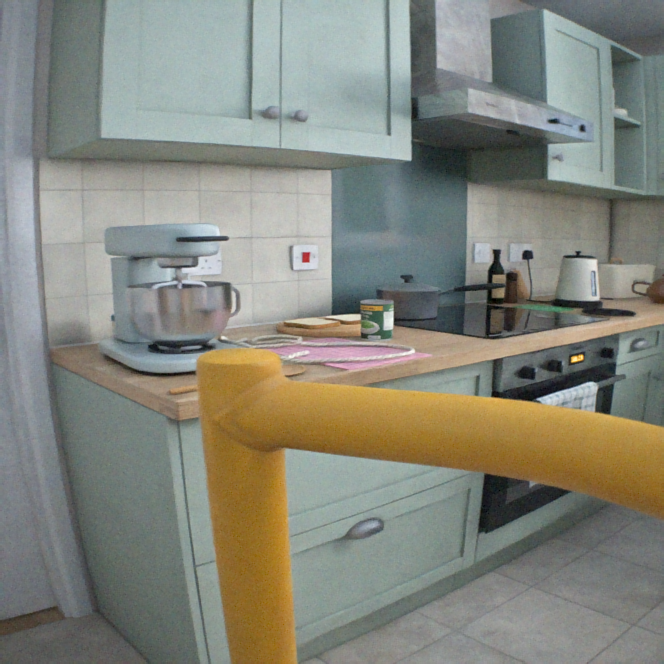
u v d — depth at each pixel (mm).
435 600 1725
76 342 1484
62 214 1399
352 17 1412
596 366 1884
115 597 1474
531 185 2299
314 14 1344
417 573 1553
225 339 1301
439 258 2214
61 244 1413
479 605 1688
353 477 1335
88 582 1613
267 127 1331
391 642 1521
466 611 1660
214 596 1155
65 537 1538
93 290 1486
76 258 1443
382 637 1545
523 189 2451
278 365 630
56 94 1270
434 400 559
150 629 1335
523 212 2475
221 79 1245
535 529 1873
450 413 542
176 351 1211
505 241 2433
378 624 1588
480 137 1884
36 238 1381
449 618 1628
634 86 2378
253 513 641
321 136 1423
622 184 2529
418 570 1553
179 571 1121
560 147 2040
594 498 2097
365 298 2035
